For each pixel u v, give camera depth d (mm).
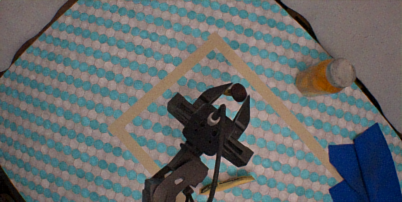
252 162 624
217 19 665
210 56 654
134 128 635
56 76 651
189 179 276
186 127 239
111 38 661
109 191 617
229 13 667
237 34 660
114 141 631
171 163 299
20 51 1500
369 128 629
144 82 648
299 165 622
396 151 622
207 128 223
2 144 631
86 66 653
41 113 640
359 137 612
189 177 277
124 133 633
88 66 653
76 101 643
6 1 489
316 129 631
